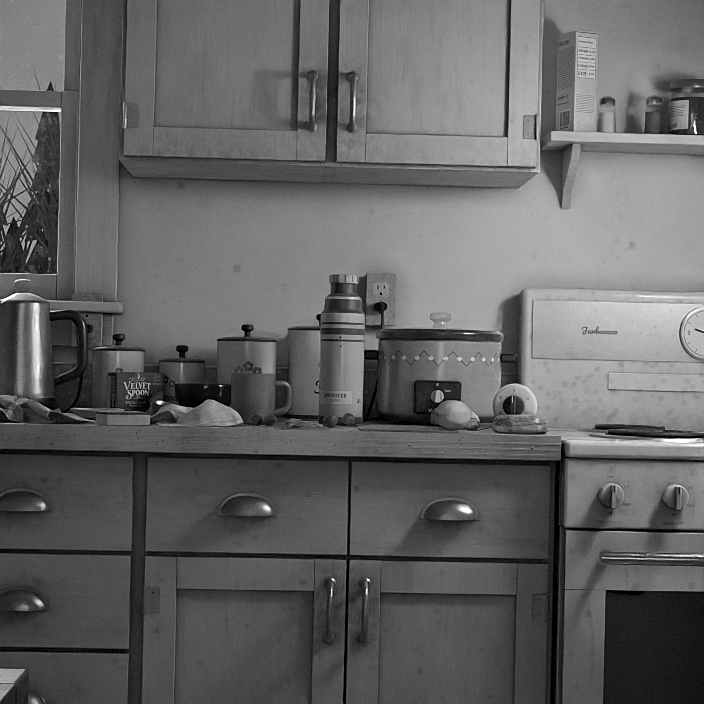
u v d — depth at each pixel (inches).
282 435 112.97
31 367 125.67
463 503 114.20
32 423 114.46
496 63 126.24
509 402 120.57
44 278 140.19
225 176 134.81
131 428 112.58
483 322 138.51
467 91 126.14
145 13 124.92
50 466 113.53
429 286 138.35
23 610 112.36
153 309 137.47
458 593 114.57
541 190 138.75
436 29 126.07
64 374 128.34
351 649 114.26
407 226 138.31
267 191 137.87
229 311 137.70
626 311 135.66
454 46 126.12
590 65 133.49
